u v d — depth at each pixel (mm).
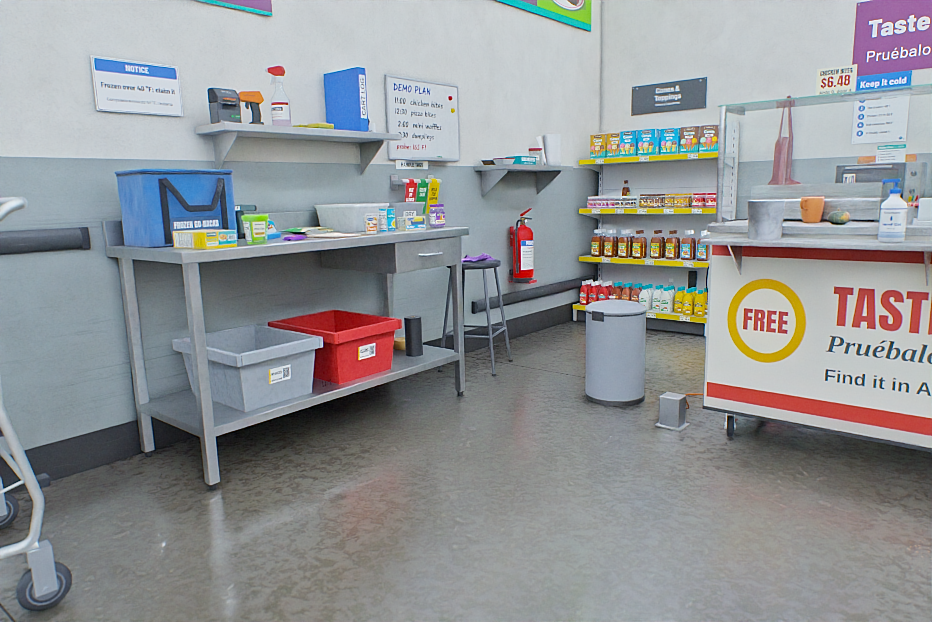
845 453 2612
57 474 2560
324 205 3236
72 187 2507
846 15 4239
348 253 3202
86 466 2638
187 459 2726
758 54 4606
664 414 2943
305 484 2460
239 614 1701
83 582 1863
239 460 2701
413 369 3177
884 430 2377
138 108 2650
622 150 4977
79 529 2166
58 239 2462
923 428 2298
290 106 3198
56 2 2409
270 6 3052
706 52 4827
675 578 1808
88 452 2639
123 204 2531
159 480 2529
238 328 2991
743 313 2632
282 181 3204
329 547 2014
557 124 4975
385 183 3713
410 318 3336
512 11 4434
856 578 1786
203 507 2297
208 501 2342
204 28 2838
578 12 5025
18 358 2424
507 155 4543
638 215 5297
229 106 2780
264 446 2846
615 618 1646
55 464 2551
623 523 2112
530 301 4925
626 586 1777
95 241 2587
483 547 1991
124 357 2713
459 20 4048
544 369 3953
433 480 2465
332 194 3440
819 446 2688
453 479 2469
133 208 2484
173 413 2578
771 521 2100
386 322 3040
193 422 2467
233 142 2814
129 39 2611
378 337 3043
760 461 2557
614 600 1718
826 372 2470
